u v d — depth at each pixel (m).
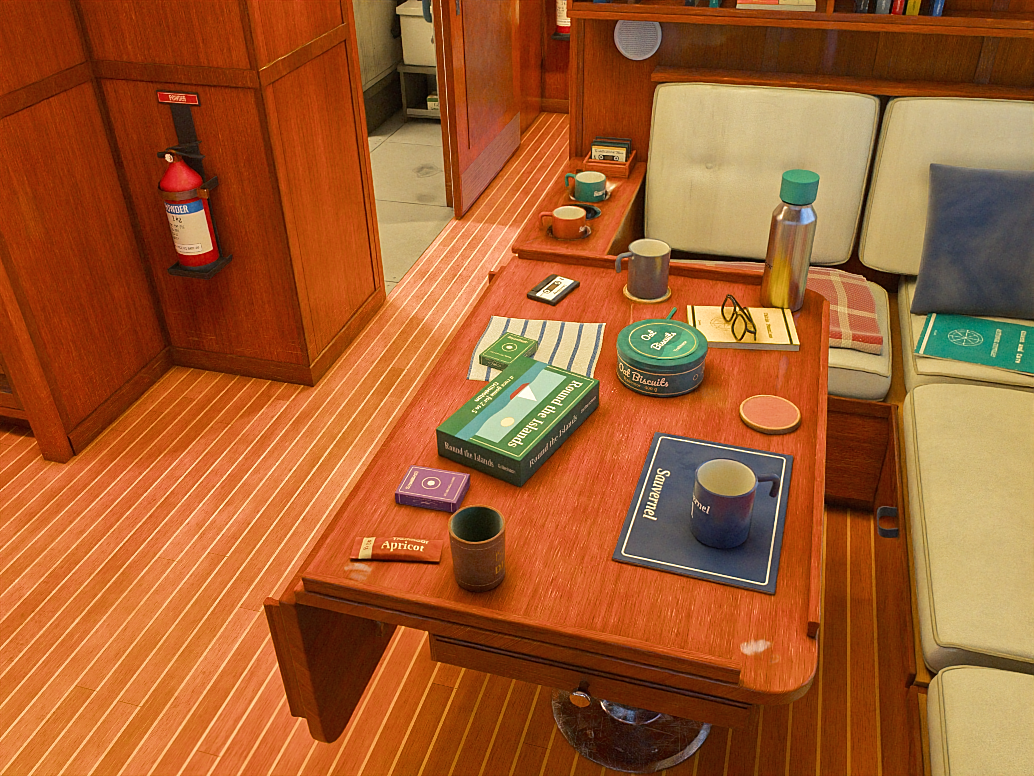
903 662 1.554
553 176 4.278
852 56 2.296
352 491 1.393
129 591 2.186
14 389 2.561
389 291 3.390
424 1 3.640
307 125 2.631
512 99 4.328
